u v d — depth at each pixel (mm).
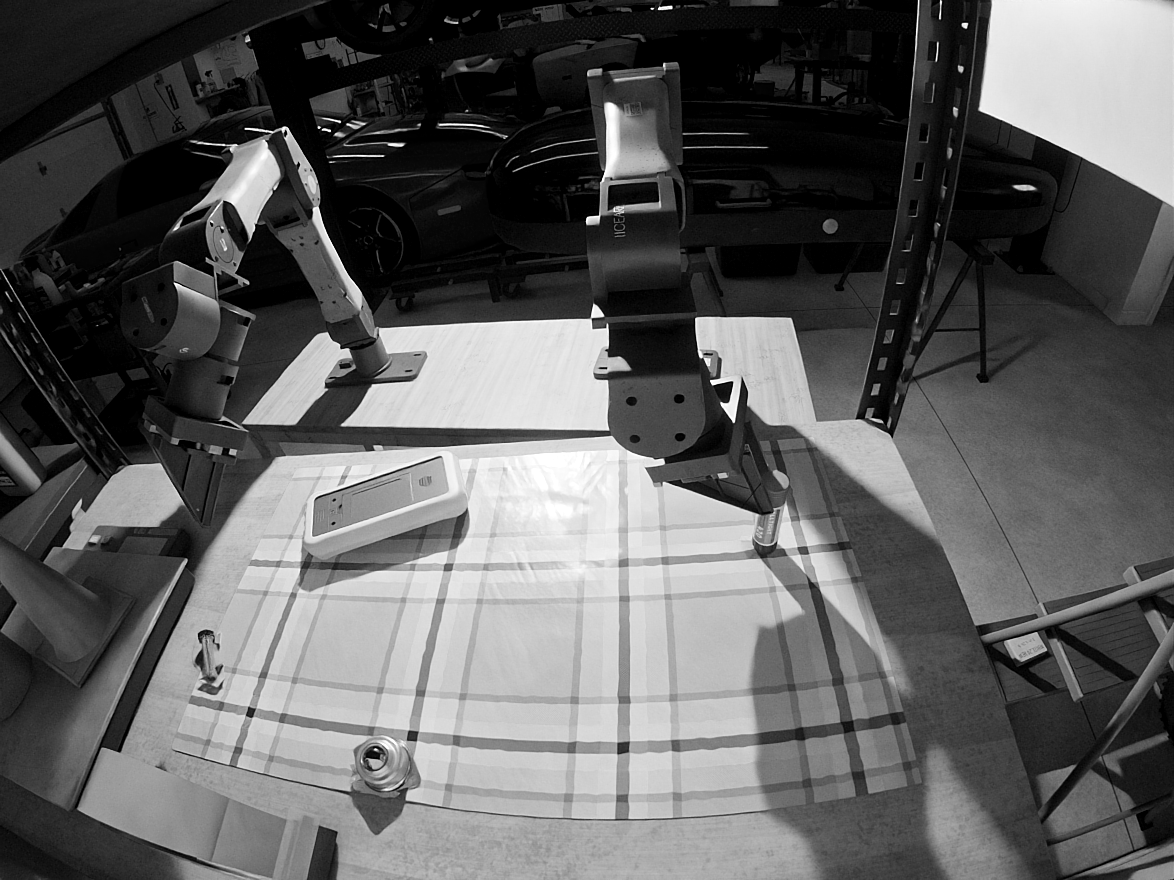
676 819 347
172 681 460
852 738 369
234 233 451
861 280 2671
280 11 345
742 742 384
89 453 703
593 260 345
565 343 922
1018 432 1729
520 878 323
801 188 1516
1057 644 737
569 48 4847
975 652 398
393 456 693
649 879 315
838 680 408
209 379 412
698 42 5855
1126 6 178
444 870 330
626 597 501
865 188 1494
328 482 669
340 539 556
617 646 464
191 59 4336
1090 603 640
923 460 1709
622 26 2309
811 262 2817
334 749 407
